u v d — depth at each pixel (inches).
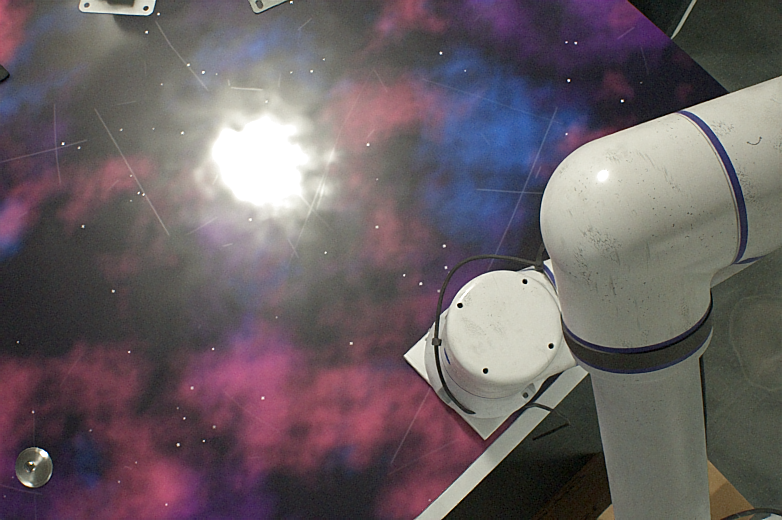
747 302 96.10
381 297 62.10
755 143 27.41
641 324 28.58
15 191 64.22
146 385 60.71
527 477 91.84
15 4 68.11
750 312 95.82
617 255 27.32
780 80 29.19
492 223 63.32
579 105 65.47
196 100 65.79
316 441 59.75
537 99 65.59
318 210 63.64
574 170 28.27
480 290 50.06
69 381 60.79
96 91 66.09
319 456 59.50
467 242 63.00
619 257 27.33
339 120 65.29
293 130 65.13
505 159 64.47
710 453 92.15
